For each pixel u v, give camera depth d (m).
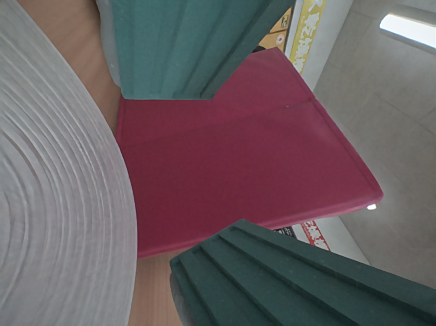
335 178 0.148
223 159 0.171
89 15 0.213
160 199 0.155
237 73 0.229
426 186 1.237
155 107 0.219
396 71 1.244
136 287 0.173
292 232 2.237
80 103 0.050
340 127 1.903
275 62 0.227
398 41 1.189
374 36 1.332
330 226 2.252
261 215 0.140
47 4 0.148
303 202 0.141
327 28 1.559
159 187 0.162
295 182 0.150
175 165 0.173
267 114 0.190
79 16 0.191
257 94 0.204
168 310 0.226
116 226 0.053
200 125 0.196
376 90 1.418
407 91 1.209
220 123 0.195
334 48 1.724
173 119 0.206
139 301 0.172
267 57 0.235
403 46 1.168
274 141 0.173
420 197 1.292
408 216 1.414
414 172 1.291
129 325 0.150
